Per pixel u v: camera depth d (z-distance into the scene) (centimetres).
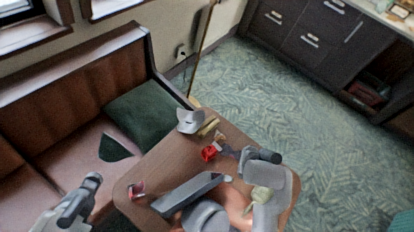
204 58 251.2
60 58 104.5
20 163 105.5
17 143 100.3
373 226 185.0
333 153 218.5
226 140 109.5
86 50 110.9
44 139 108.7
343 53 234.4
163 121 128.2
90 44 113.7
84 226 58.7
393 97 239.8
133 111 125.9
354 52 227.9
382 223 188.5
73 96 108.7
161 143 100.5
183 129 105.5
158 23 154.2
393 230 172.7
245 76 250.6
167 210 70.6
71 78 103.6
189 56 225.7
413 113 227.1
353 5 205.0
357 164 217.9
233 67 254.3
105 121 131.9
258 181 60.9
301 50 258.2
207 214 74.2
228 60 259.1
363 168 216.9
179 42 193.7
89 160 117.6
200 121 105.7
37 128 102.4
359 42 220.6
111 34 121.2
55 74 99.1
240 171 80.1
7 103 86.9
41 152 114.6
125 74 130.0
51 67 100.6
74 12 100.9
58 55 105.2
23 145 102.1
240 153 105.0
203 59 249.9
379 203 198.9
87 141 122.7
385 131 254.8
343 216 183.6
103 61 113.5
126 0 121.6
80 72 106.3
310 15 232.2
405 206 203.7
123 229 142.5
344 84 251.5
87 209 64.0
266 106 232.5
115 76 125.4
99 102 125.9
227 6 204.6
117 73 124.8
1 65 90.0
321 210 182.0
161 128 126.5
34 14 97.9
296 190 103.4
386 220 191.0
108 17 113.7
